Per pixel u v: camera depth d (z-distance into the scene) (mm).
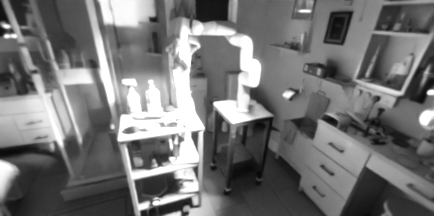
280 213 1642
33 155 2153
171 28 1328
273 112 2775
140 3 2059
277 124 2722
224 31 1256
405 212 1189
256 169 1806
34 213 1542
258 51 2816
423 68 1085
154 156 1379
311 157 1639
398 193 1446
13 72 1638
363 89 1415
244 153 1844
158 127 1255
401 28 1305
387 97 1280
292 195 1818
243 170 1778
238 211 1641
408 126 1341
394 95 1252
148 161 1449
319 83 1970
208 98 2853
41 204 1616
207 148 2413
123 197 1707
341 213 1445
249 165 1809
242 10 2480
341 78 1677
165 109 1491
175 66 1188
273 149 2402
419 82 1111
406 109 1340
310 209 1690
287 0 2259
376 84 1336
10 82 1896
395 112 1402
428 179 956
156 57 2347
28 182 1815
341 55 1729
